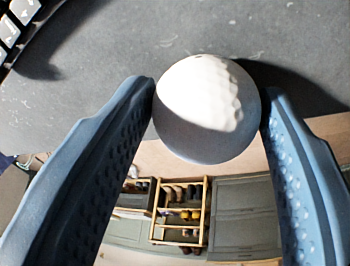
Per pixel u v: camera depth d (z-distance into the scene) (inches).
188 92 2.31
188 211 79.97
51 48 3.22
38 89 4.29
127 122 2.21
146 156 77.13
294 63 2.97
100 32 2.96
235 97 2.26
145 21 2.77
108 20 2.76
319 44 2.49
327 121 47.27
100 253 92.60
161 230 90.87
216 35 2.85
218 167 78.58
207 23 2.70
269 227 62.86
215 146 2.40
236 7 2.38
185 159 2.80
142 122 2.78
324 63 2.76
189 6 2.49
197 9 2.52
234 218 70.88
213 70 2.34
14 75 3.85
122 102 2.38
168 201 97.42
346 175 68.07
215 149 2.43
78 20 2.73
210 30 2.79
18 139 7.29
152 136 5.51
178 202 93.58
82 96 4.40
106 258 90.12
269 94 2.63
